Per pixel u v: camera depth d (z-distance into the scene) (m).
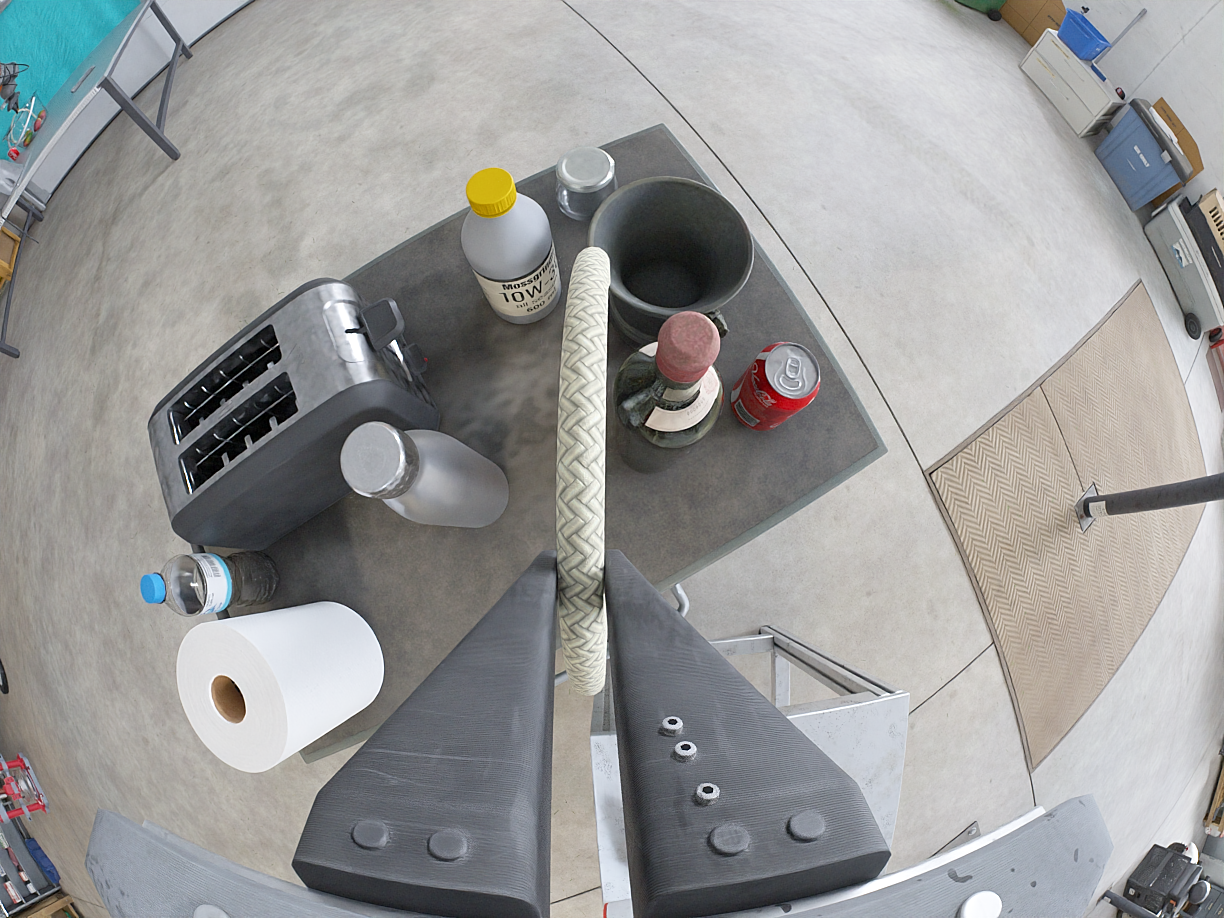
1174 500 0.874
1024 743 1.254
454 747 0.064
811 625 1.322
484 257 0.441
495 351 0.580
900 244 1.455
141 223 1.501
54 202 1.594
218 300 1.440
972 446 1.371
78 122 1.319
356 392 0.397
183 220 1.490
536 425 0.570
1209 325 1.238
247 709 0.336
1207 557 1.313
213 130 1.552
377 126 1.515
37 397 1.415
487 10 1.595
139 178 1.542
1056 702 1.264
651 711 0.073
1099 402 1.390
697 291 0.547
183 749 1.254
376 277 0.593
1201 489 0.738
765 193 1.471
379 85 1.544
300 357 0.395
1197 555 1.318
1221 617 1.262
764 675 1.307
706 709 0.073
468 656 0.086
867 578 1.335
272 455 0.391
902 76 1.564
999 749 1.261
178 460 0.386
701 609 1.329
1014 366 1.410
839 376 0.577
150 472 1.370
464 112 1.514
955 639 1.311
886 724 0.629
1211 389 1.424
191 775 1.242
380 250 1.449
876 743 0.626
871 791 0.616
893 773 0.619
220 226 1.478
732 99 1.521
